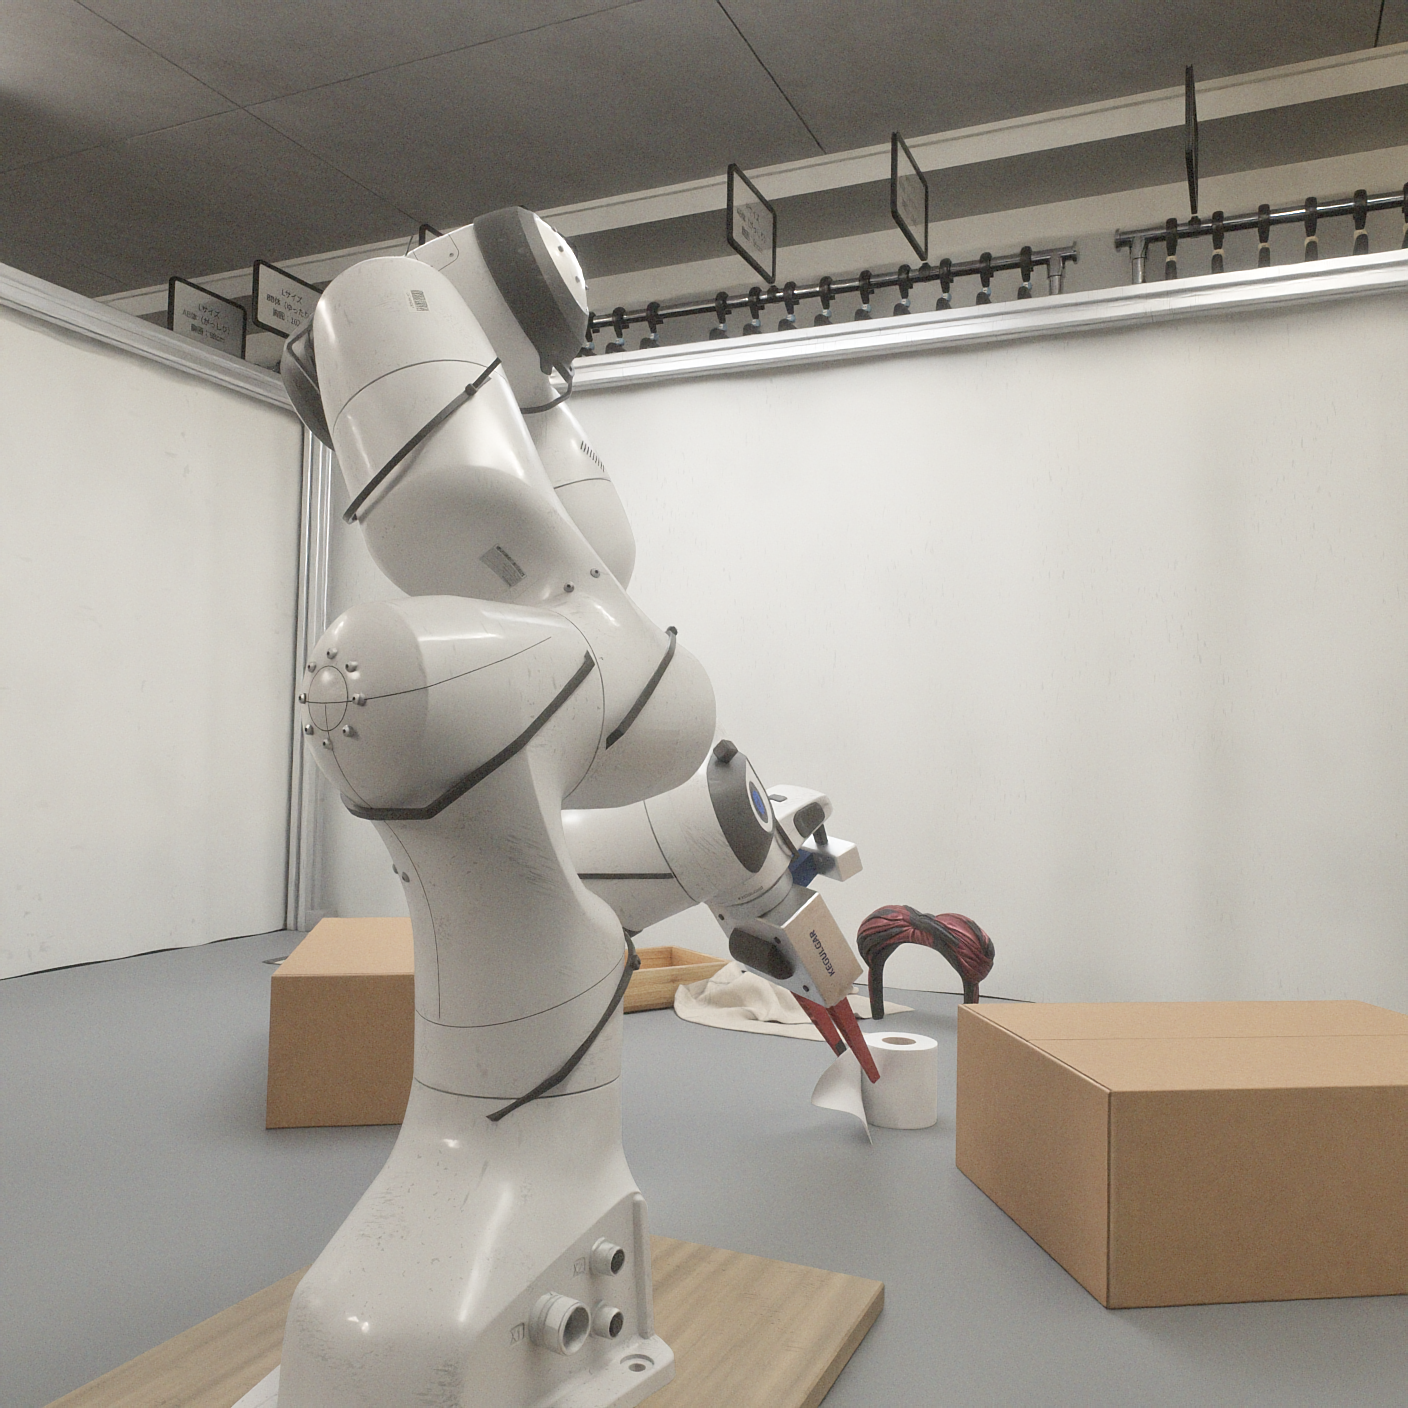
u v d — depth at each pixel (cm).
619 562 87.5
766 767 182.4
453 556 66.8
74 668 175.5
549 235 79.9
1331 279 148.7
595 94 218.4
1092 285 239.4
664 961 170.0
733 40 200.9
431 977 61.1
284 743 213.7
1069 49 201.5
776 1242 81.5
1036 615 165.9
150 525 187.3
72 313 168.6
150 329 180.6
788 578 182.5
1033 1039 85.7
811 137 232.1
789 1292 70.4
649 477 192.2
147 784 187.0
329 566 215.9
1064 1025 90.5
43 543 170.8
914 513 173.9
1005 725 167.4
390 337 68.0
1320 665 151.8
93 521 178.2
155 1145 98.3
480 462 65.4
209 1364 60.9
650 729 65.4
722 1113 110.2
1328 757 150.8
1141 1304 72.8
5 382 165.0
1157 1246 73.1
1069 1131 77.8
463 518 65.4
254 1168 93.5
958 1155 96.6
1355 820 148.8
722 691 185.5
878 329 172.9
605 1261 58.8
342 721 55.0
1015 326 164.4
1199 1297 73.4
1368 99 203.0
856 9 191.8
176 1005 150.1
